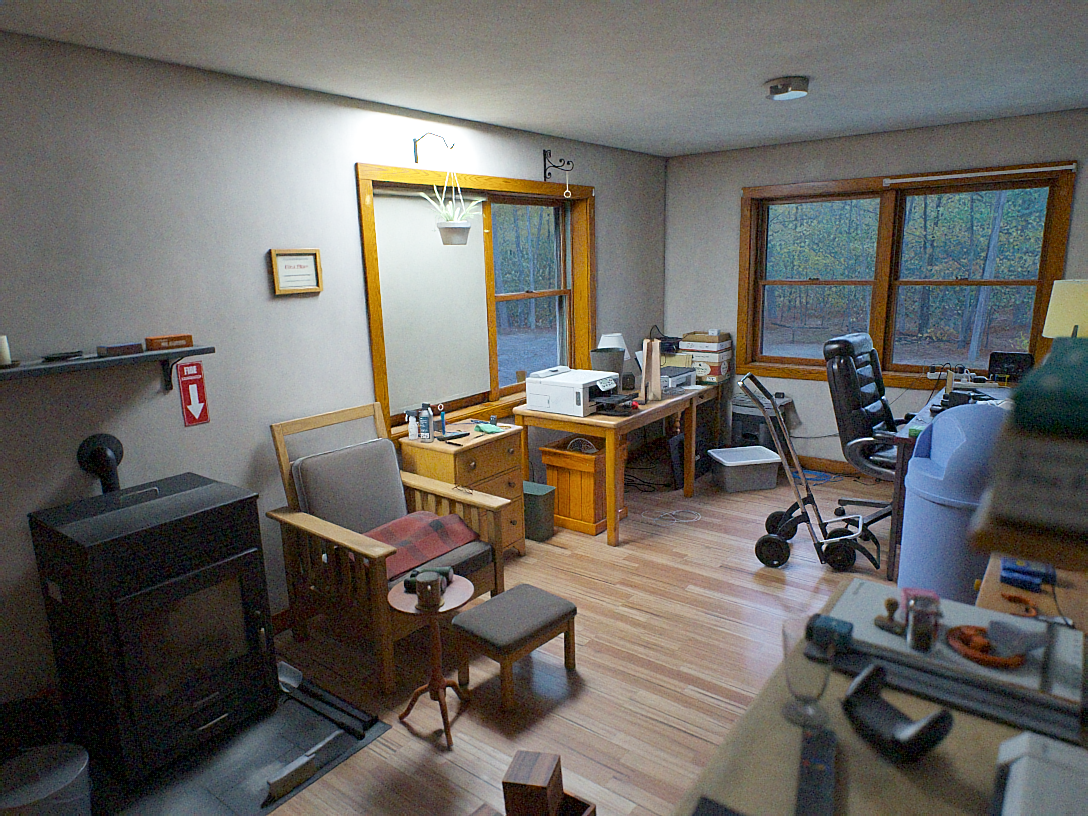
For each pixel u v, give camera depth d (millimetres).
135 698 2196
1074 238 4185
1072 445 484
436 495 3561
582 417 4028
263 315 3008
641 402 4333
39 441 2406
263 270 2986
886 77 3145
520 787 1919
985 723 1152
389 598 2430
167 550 2254
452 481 3469
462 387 4153
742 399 5347
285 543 3050
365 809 2189
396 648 3080
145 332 2638
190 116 2682
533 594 2905
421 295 3817
